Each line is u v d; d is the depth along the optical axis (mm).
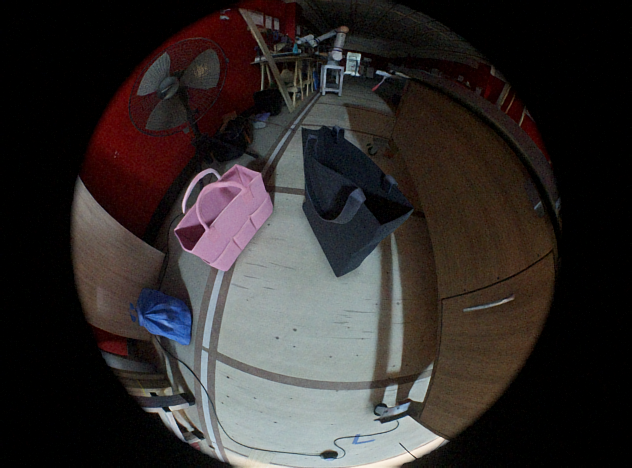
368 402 357
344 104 1690
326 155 504
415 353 461
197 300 545
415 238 728
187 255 641
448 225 402
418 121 516
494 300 162
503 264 159
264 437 206
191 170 914
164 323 353
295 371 445
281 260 659
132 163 343
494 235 201
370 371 441
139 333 294
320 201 480
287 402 363
